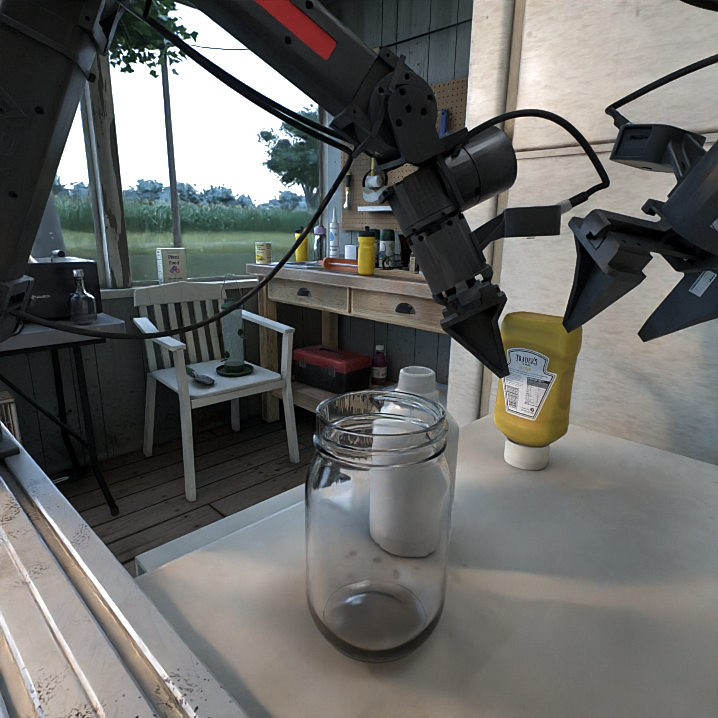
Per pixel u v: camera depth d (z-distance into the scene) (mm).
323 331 3020
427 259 449
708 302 369
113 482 2117
